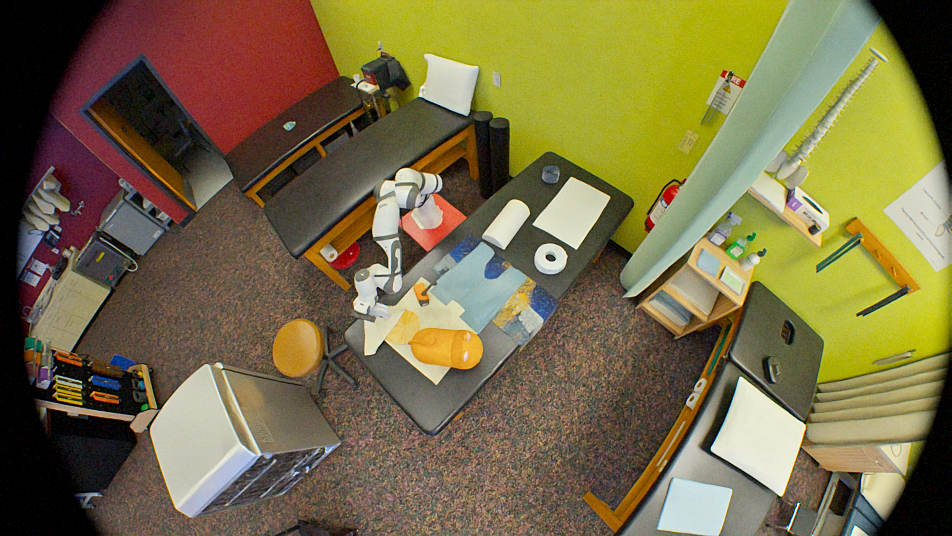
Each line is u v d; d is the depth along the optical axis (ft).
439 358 3.981
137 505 4.281
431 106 7.671
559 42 4.529
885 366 2.831
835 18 0.919
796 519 3.466
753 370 3.925
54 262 5.647
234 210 9.857
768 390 3.736
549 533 4.872
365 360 4.473
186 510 2.602
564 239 5.317
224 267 8.520
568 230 5.406
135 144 6.805
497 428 6.066
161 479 4.924
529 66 5.435
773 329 4.204
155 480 4.864
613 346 6.769
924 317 1.870
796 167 2.744
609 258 7.899
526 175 6.140
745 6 2.077
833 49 1.106
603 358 6.653
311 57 10.165
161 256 9.130
